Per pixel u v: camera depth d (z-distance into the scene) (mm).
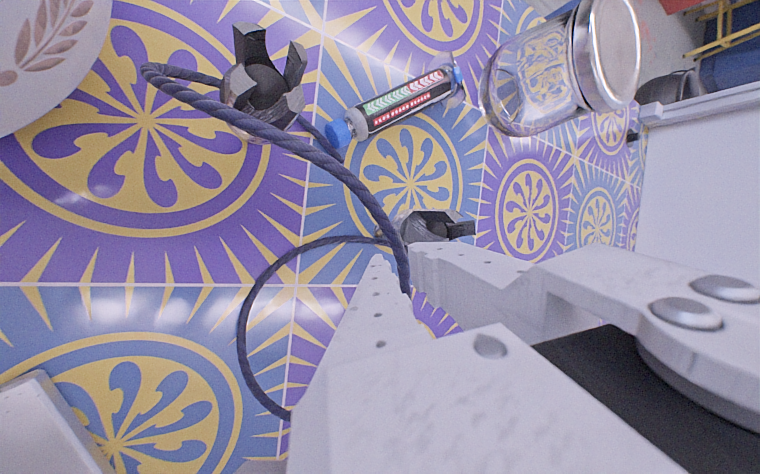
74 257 107
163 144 119
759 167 302
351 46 158
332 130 142
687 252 343
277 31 138
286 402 153
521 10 231
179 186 122
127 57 111
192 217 126
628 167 359
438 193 199
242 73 71
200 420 133
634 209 378
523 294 54
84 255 109
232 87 73
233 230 134
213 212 130
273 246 144
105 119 109
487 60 215
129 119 113
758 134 304
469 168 213
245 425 143
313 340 159
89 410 112
